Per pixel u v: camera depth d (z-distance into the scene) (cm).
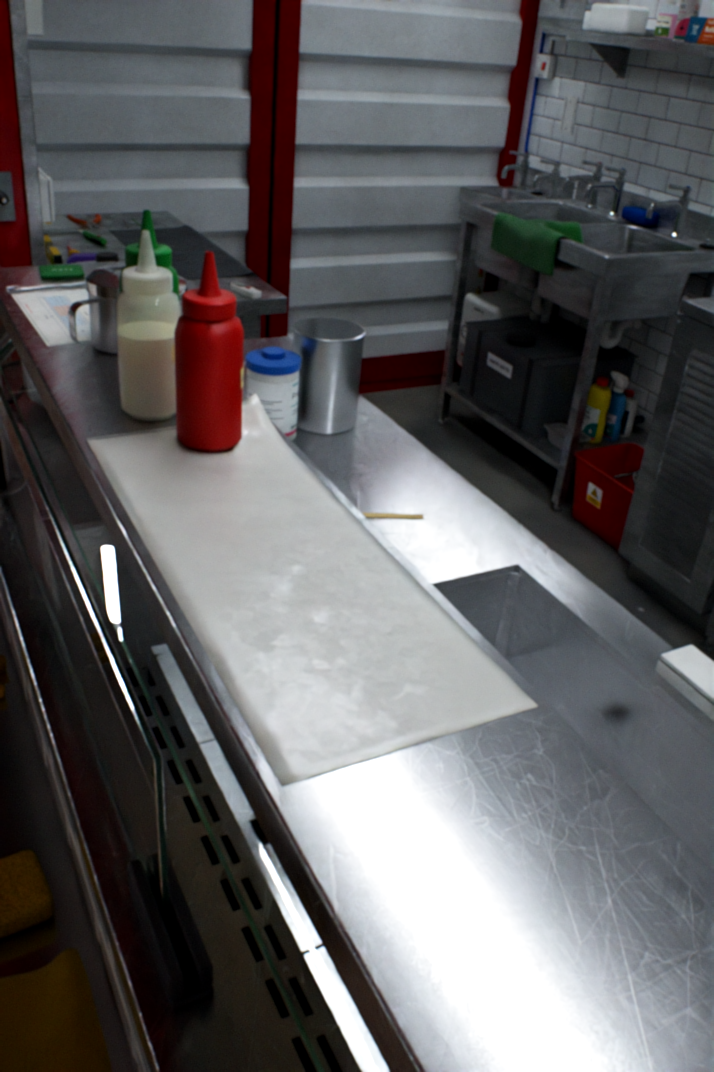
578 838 47.0
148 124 321.4
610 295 291.0
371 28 339.9
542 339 350.4
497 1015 38.3
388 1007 38.3
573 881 44.7
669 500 260.2
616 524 300.5
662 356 338.6
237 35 320.0
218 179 344.7
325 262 380.3
